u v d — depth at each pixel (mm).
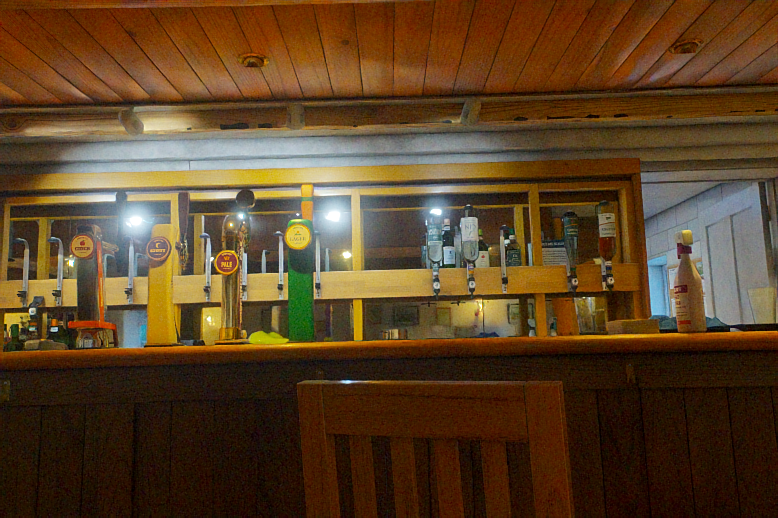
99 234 1934
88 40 1590
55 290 3216
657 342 1479
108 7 1424
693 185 5708
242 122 2900
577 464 1541
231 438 1554
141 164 3371
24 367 1487
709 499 1530
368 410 888
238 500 1535
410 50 1683
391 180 3295
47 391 1554
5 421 1563
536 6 1481
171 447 1553
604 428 1552
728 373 1550
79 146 3322
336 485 935
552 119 2902
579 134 3313
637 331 1522
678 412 1556
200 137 3296
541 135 3314
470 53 1710
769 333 1488
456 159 3365
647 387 1547
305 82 1868
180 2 1408
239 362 1492
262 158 3356
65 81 1827
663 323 1693
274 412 1561
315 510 928
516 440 799
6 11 1453
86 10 1452
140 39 1590
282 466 1545
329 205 3559
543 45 1677
